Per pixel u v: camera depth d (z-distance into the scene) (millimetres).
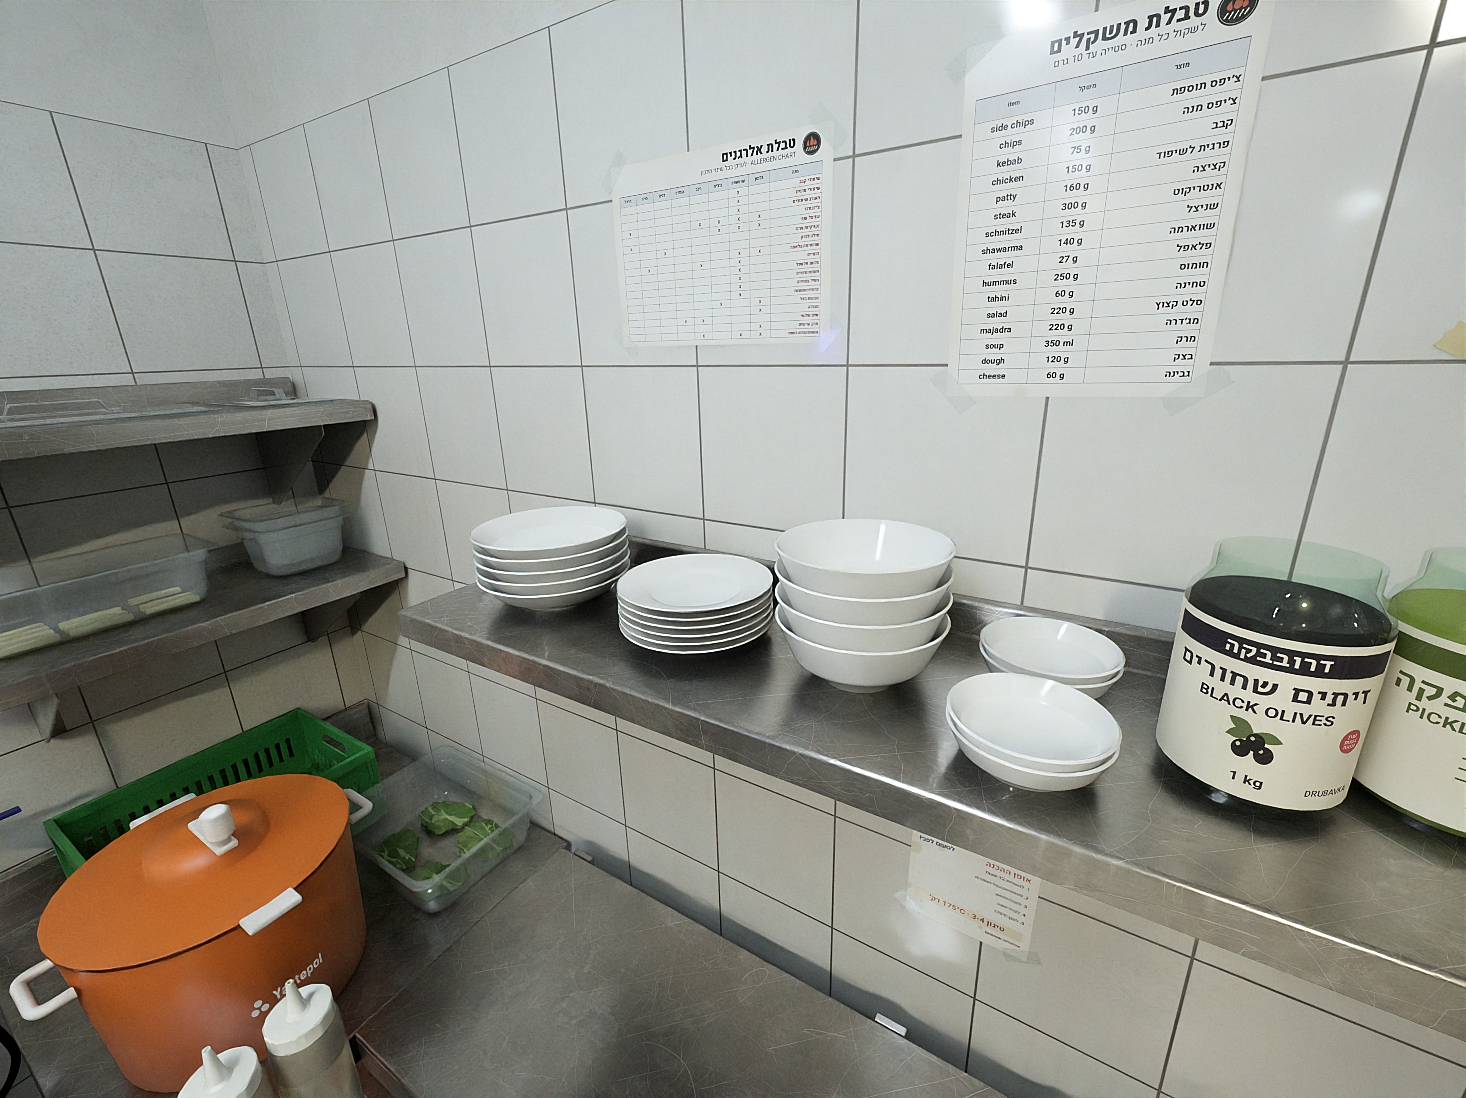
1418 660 383
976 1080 760
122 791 1153
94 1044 889
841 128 617
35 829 1090
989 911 767
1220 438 525
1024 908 740
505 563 703
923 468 664
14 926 1068
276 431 1225
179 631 974
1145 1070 716
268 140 1133
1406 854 381
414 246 1001
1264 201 474
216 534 1248
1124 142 506
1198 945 647
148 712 1197
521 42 789
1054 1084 786
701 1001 858
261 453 1286
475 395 1021
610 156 764
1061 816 416
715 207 708
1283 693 382
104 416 973
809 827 888
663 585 697
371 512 1298
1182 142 488
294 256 1191
